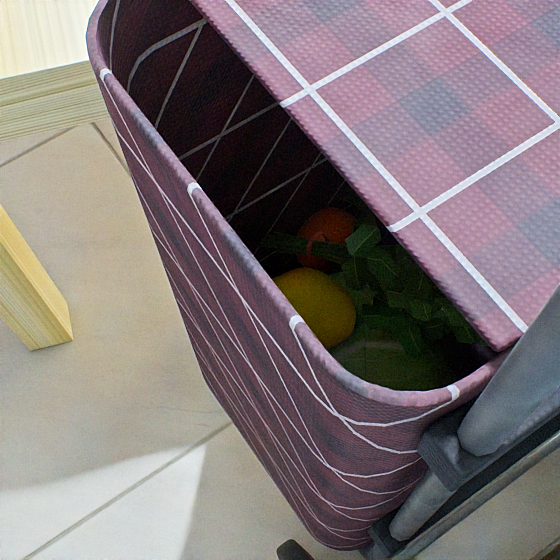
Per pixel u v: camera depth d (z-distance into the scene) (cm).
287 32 33.5
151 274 96.4
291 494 64.0
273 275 73.0
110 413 89.3
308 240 60.7
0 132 57.4
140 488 85.8
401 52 33.0
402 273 50.9
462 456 28.9
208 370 65.9
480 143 31.0
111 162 103.1
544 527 83.6
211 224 31.3
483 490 85.2
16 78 52.9
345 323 59.0
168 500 85.2
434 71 32.5
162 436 88.1
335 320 58.6
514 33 33.3
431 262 28.9
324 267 67.4
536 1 34.0
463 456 28.9
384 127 31.4
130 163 40.3
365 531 58.1
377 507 48.2
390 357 61.5
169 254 46.7
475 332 51.4
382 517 52.4
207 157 51.2
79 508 85.0
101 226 99.2
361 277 55.1
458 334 52.6
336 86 32.3
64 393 90.3
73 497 85.5
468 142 31.0
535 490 85.2
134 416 89.1
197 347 63.1
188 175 31.8
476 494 85.1
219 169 53.2
